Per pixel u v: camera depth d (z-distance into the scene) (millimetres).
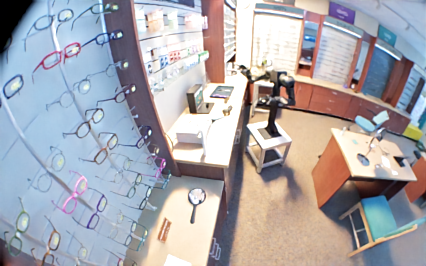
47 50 123
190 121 987
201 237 710
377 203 1039
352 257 1095
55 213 244
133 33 341
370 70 2200
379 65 2008
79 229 341
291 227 1438
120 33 294
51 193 239
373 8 901
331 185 1362
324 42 2148
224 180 974
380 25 1316
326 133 2588
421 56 1139
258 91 2895
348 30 1658
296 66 2607
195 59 1117
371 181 1390
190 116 1033
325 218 1472
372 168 1024
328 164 1482
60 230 250
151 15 497
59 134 270
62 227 262
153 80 673
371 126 2114
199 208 827
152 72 622
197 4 959
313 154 2188
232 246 1322
